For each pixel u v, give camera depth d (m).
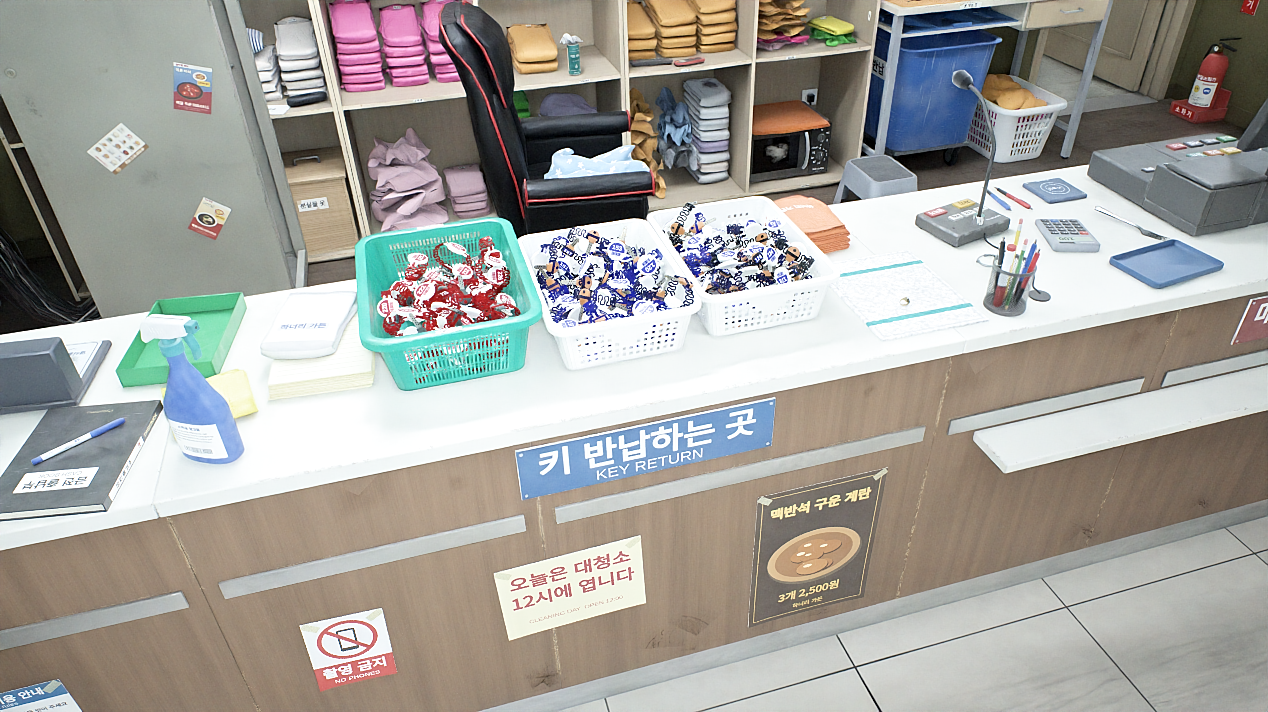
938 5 3.838
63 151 2.672
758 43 3.965
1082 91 4.341
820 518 1.890
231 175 2.852
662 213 1.905
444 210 4.063
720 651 2.077
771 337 1.690
